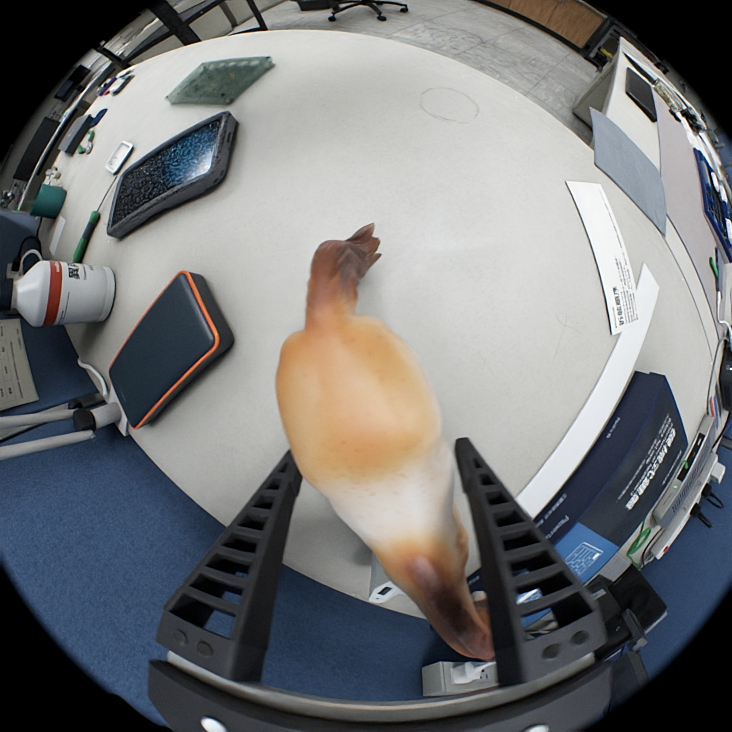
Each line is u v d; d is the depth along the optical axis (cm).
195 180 16.0
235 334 19.8
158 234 18.9
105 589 7.2
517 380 19.2
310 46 14.5
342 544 22.1
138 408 18.1
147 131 16.7
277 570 6.1
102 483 16.1
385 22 62.5
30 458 8.0
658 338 17.5
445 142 16.7
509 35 55.3
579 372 18.7
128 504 17.2
